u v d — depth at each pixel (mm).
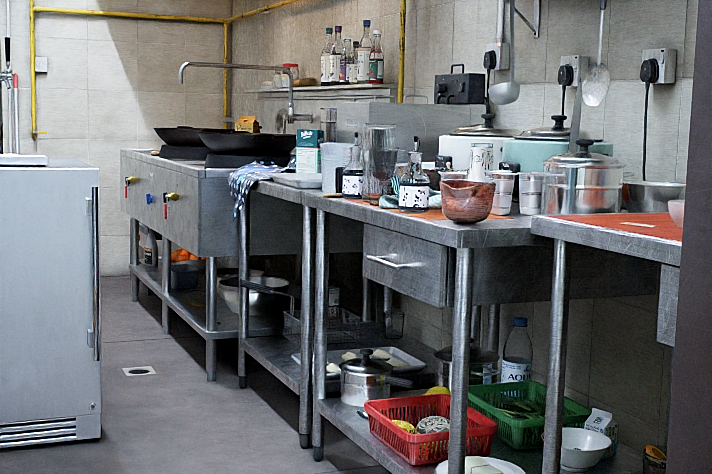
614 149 2625
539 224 1988
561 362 2011
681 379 1044
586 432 2418
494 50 3113
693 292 1023
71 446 2986
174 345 4303
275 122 5188
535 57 2966
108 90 5882
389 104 2992
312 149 3267
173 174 3970
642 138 2518
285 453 2972
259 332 3783
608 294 2251
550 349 2017
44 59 5679
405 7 3698
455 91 3184
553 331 2007
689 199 1025
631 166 2561
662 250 1645
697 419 1023
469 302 2046
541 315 2973
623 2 2573
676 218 1810
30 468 2796
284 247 3746
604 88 2244
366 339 3651
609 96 2639
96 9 5793
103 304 5164
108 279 5925
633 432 2582
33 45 5636
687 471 1039
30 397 2911
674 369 1053
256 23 5635
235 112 6101
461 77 3144
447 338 3547
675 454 1056
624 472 2334
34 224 2852
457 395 2068
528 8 2995
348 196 2594
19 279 2855
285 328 3678
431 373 3199
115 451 2952
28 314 2878
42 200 2852
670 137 2419
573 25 2782
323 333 2852
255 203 3677
